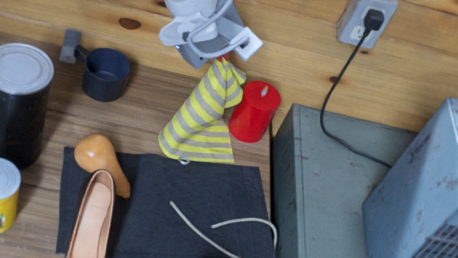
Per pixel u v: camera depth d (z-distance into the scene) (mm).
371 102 1498
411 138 1535
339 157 1436
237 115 1344
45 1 1318
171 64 1432
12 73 1056
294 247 1287
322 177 1389
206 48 1153
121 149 1277
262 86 1339
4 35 1367
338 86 1464
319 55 1405
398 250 1164
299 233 1286
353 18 1262
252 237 1234
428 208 1098
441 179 1079
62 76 1345
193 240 1195
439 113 1129
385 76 1438
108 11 1332
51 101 1299
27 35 1384
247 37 993
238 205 1269
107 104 1334
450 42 1362
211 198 1261
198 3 1062
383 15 1238
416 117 1528
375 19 1227
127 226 1174
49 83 1073
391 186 1241
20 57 1080
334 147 1450
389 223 1217
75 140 1259
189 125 1271
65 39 1378
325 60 1410
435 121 1137
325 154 1430
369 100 1497
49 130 1257
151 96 1379
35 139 1151
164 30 1074
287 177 1420
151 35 1374
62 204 1165
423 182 1132
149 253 1154
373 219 1283
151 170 1255
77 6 1325
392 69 1421
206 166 1304
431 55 1389
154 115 1350
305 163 1399
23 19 1355
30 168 1195
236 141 1369
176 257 1164
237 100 1287
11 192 1040
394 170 1243
